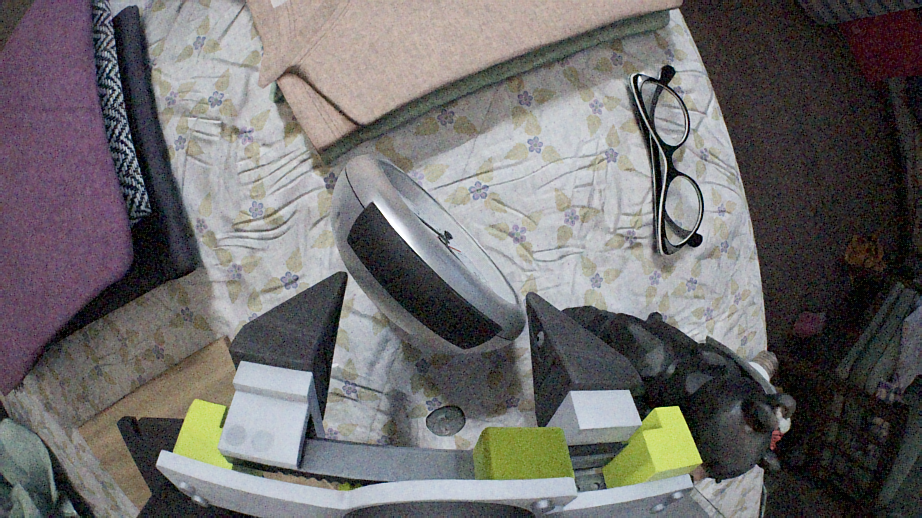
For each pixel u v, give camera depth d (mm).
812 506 891
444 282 123
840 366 727
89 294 125
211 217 205
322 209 217
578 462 113
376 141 216
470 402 253
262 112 201
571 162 238
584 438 105
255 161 205
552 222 242
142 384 207
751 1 830
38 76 91
